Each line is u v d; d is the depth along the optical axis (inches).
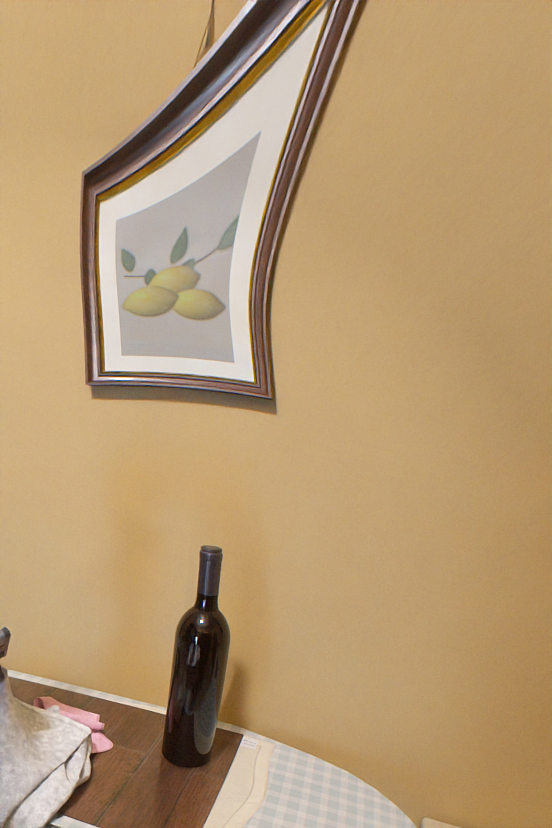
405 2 16.42
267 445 24.93
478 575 20.06
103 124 20.45
